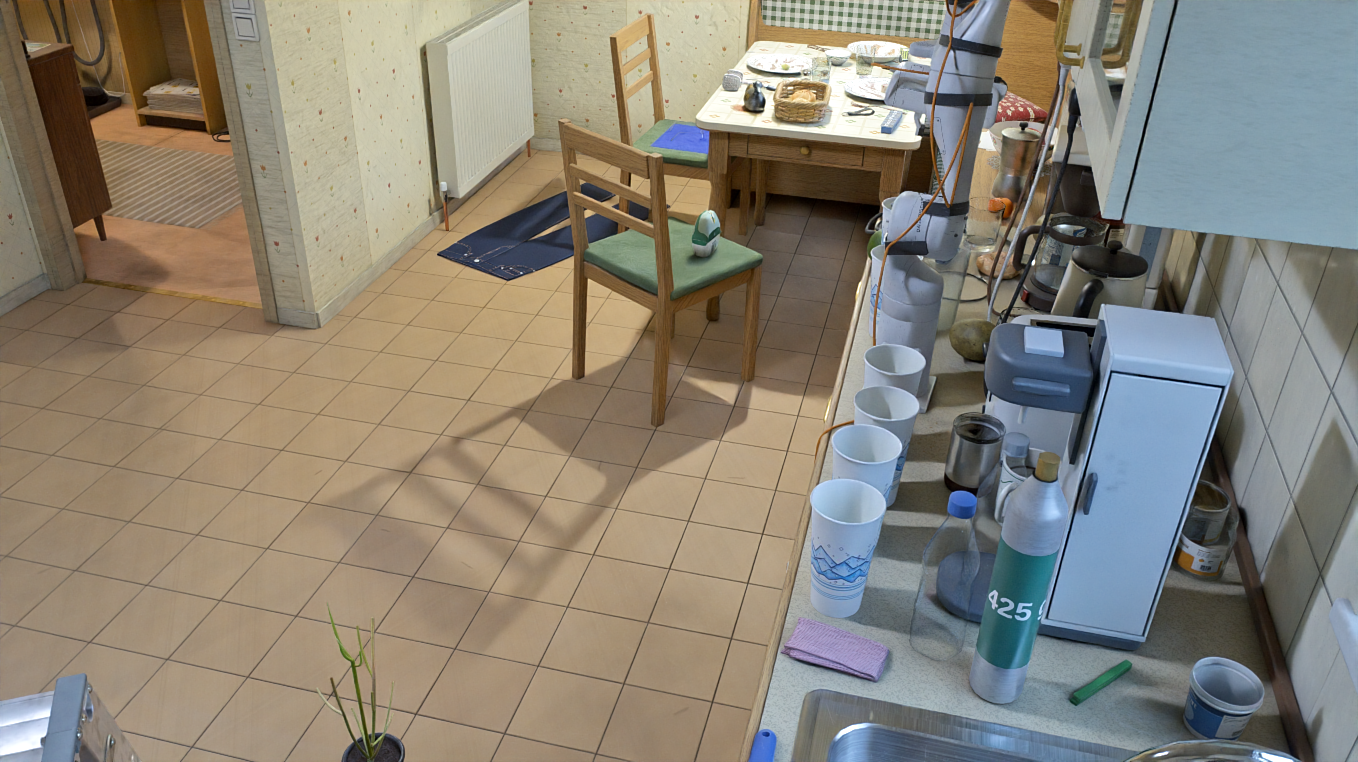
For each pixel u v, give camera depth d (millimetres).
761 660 2540
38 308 3922
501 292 4125
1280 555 1361
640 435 3325
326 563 2789
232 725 2338
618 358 3722
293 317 3840
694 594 2726
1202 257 1959
